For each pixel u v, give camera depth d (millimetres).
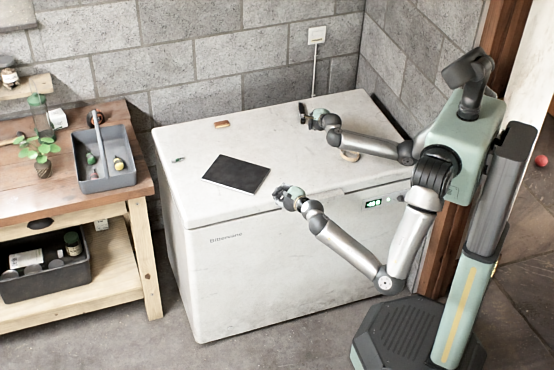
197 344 3141
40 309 2972
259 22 3045
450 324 2573
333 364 3072
